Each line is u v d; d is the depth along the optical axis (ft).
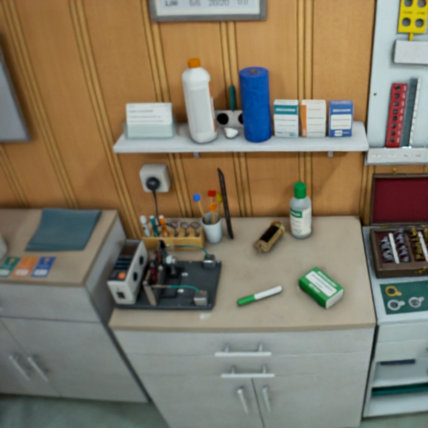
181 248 4.296
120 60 3.693
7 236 4.005
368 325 3.774
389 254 4.474
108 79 3.778
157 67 3.795
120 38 3.579
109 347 4.262
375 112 4.272
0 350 4.193
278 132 3.961
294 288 4.026
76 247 3.986
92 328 4.050
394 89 4.108
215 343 3.728
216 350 3.795
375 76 4.052
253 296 3.831
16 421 4.711
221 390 4.243
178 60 3.776
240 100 4.092
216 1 3.506
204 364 3.921
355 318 3.780
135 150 3.701
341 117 3.941
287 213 4.940
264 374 3.923
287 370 4.103
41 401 5.000
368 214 5.085
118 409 5.124
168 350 3.741
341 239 4.648
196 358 3.850
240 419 4.691
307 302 3.896
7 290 3.627
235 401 4.410
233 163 4.486
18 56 3.501
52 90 3.747
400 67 4.027
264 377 4.147
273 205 4.852
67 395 4.853
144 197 4.592
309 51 3.887
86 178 4.360
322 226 4.806
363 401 5.079
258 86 3.575
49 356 4.309
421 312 3.955
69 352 4.280
